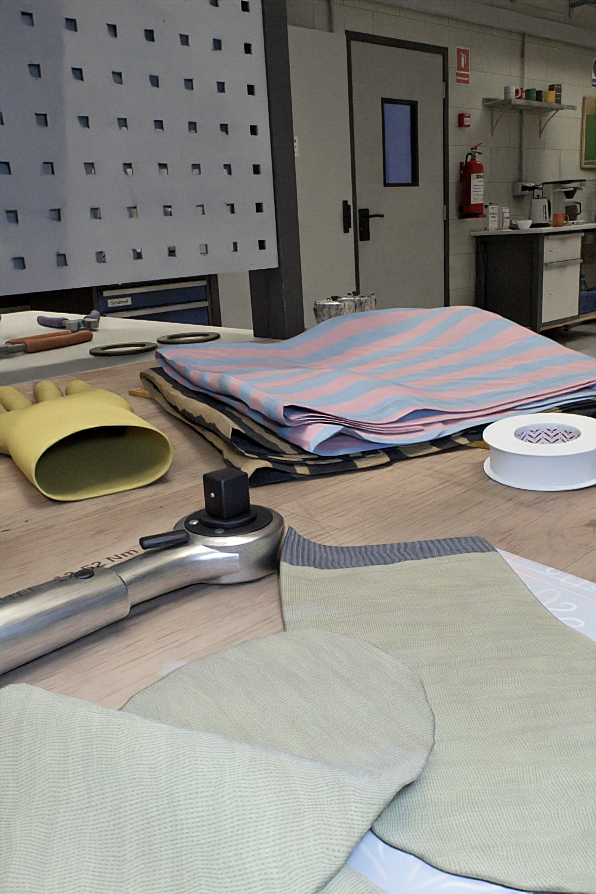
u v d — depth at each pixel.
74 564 0.291
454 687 0.193
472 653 0.208
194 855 0.131
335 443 0.394
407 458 0.396
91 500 0.362
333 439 0.401
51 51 0.628
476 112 5.437
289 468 0.372
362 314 0.662
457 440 0.406
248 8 0.750
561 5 5.920
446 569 0.259
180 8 0.700
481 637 0.215
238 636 0.232
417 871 0.142
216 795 0.135
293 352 0.635
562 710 0.182
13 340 0.875
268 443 0.395
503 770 0.163
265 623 0.238
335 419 0.413
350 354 0.611
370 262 4.976
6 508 0.358
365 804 0.136
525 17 5.541
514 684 0.193
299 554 0.271
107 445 0.453
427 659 0.206
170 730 0.146
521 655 0.205
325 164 4.167
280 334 0.853
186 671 0.209
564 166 6.325
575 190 5.854
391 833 0.148
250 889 0.125
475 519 0.311
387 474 0.373
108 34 0.710
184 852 0.131
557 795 0.155
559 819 0.149
